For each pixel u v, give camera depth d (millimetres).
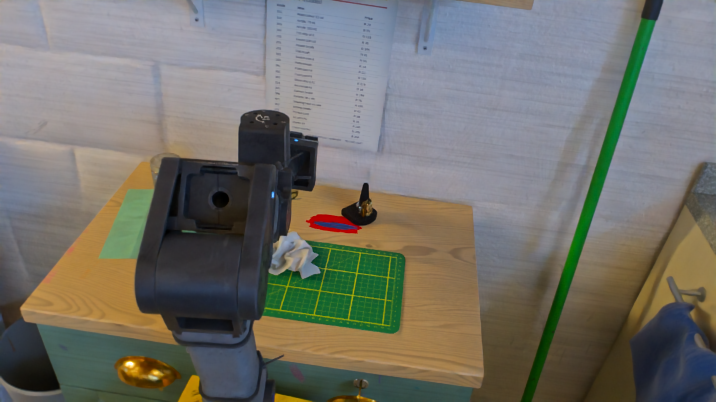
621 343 1219
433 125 1012
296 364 804
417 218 1035
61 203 1202
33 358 1318
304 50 949
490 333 1301
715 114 944
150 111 1050
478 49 925
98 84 1028
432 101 987
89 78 1023
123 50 986
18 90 1052
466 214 1059
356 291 865
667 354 916
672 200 1049
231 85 1006
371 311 834
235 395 550
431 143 1033
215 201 474
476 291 894
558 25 887
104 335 811
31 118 1086
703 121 953
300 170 829
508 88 956
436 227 1018
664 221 1077
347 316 822
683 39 879
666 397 861
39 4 956
